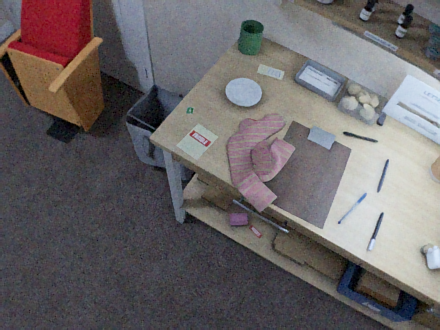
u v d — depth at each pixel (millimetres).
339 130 1098
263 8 1185
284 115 1108
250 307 1623
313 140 1061
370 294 1368
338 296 1436
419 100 1009
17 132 2008
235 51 1241
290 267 1489
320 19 1092
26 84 1738
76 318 1521
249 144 1028
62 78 1454
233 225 1568
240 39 1194
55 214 1771
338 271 1458
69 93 1560
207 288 1655
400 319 1315
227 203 1590
